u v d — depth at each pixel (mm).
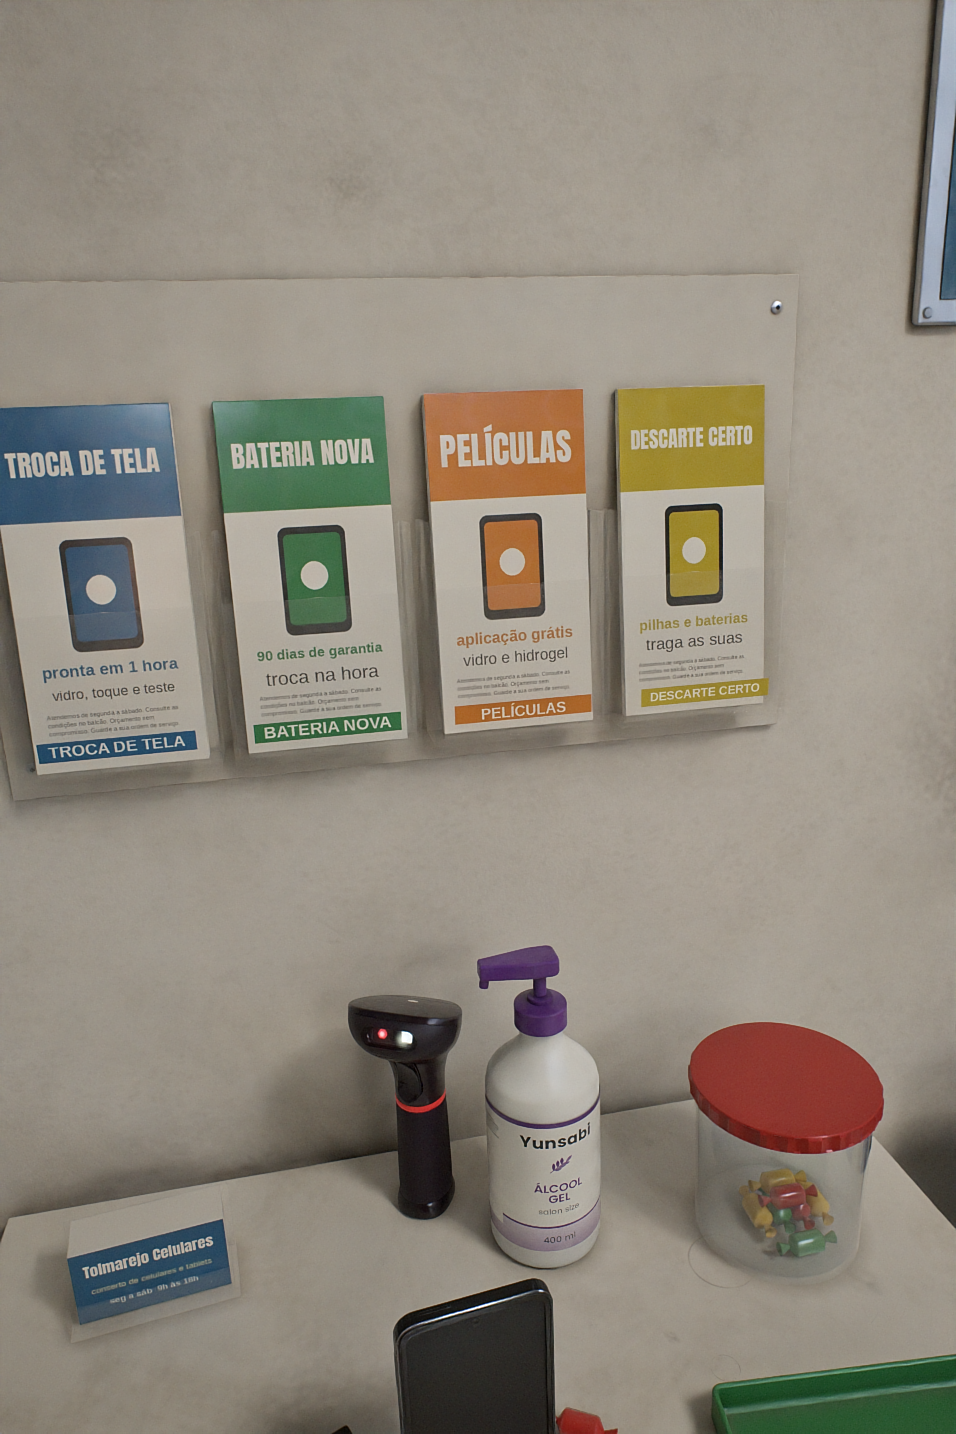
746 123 595
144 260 549
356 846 670
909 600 705
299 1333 578
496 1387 434
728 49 581
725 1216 651
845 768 732
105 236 543
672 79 580
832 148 609
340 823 663
